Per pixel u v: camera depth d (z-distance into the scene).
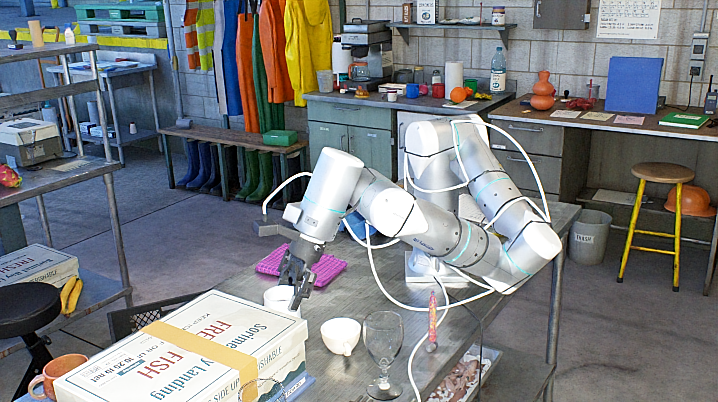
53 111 6.258
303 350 1.347
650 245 4.034
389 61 4.549
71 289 2.971
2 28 7.844
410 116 4.083
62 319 2.930
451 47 4.442
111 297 3.123
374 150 4.304
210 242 4.282
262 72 4.940
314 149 4.584
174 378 1.153
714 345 2.987
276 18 4.714
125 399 1.101
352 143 4.386
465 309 1.636
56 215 4.845
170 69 6.040
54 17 9.501
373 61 4.507
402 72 4.494
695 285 3.531
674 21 3.658
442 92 4.164
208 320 1.339
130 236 4.419
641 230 3.714
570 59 4.034
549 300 3.424
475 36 4.324
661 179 3.315
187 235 4.406
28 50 2.638
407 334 1.535
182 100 6.081
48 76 7.144
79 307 3.030
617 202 3.906
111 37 6.351
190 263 3.986
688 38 3.646
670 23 3.672
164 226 4.573
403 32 4.519
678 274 3.454
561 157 3.606
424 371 1.394
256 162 5.014
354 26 4.313
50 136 3.029
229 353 1.222
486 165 1.626
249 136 4.888
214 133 5.010
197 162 5.375
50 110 6.233
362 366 1.418
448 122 1.695
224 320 1.338
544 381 2.396
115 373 1.172
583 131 3.900
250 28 4.984
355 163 1.373
